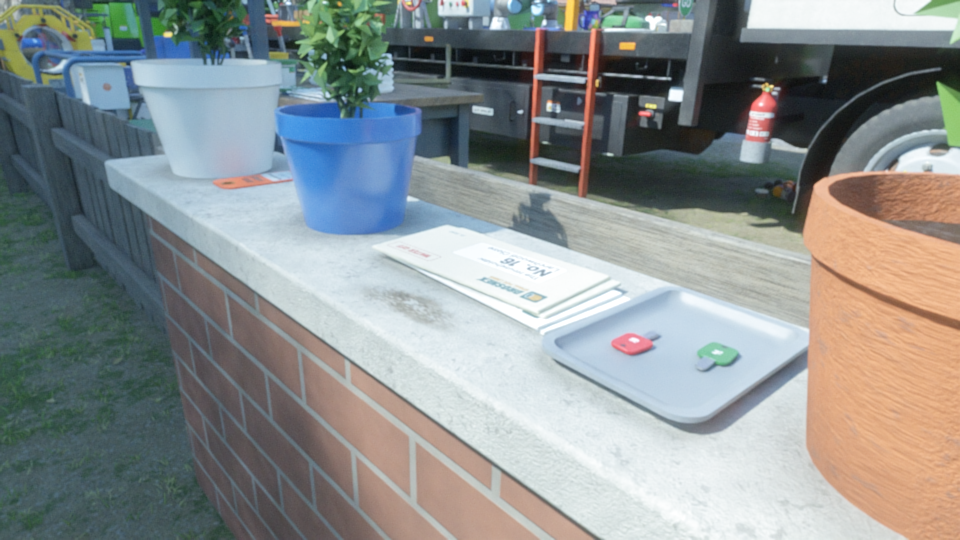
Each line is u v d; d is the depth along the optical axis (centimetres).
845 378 29.4
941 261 23.3
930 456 26.6
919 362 25.5
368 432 65.0
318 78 67.8
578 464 34.4
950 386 24.8
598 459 34.0
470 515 53.7
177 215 80.7
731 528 29.4
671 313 51.5
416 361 44.7
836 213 28.0
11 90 318.6
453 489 54.8
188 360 115.5
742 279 63.4
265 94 94.5
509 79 429.8
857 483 30.4
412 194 103.3
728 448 35.2
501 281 54.5
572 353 44.6
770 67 340.2
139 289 182.7
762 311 62.6
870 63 315.1
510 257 60.4
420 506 60.3
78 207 246.0
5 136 351.3
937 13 29.3
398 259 61.6
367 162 66.1
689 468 33.4
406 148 69.1
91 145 201.3
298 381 76.4
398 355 46.4
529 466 37.8
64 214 243.4
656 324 49.5
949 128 28.4
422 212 79.8
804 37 262.4
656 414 38.2
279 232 70.5
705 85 366.6
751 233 323.4
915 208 36.5
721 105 363.8
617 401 39.4
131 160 106.1
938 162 244.4
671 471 33.2
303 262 61.6
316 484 80.5
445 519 57.2
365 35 64.9
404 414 58.2
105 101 304.0
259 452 95.9
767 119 294.9
